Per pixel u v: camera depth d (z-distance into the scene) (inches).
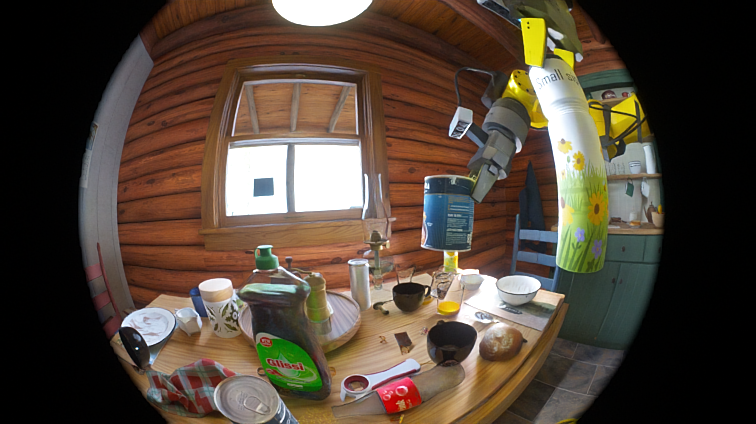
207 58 25.95
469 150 60.20
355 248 43.77
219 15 17.57
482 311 17.73
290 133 39.63
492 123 10.60
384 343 15.07
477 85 65.28
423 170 50.78
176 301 15.32
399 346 14.11
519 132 9.58
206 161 29.66
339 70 42.30
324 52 40.01
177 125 25.88
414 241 49.84
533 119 11.26
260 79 36.80
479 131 11.20
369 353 13.67
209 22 17.25
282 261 37.57
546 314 12.13
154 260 22.94
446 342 13.07
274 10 25.57
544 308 13.31
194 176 28.96
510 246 66.68
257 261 8.15
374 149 44.54
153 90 17.83
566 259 3.88
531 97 8.49
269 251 8.65
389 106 47.27
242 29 28.49
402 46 49.87
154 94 18.70
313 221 42.06
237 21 23.15
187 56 21.77
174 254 26.40
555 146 4.27
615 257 14.46
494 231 65.86
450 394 7.67
